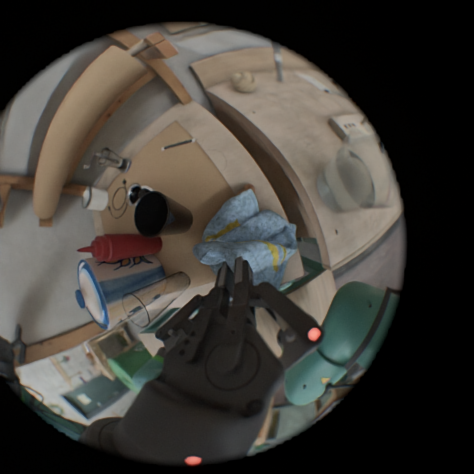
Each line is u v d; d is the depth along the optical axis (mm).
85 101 80
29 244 272
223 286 106
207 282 281
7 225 180
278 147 175
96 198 413
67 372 855
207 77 170
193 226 290
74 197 515
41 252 316
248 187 202
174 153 301
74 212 502
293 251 145
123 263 251
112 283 199
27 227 271
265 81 115
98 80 53
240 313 65
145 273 276
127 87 98
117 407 948
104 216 485
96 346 1306
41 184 179
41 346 163
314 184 150
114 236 214
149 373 325
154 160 336
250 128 222
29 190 280
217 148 244
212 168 256
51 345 199
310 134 121
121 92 104
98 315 193
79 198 543
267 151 229
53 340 217
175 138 296
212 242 158
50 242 362
